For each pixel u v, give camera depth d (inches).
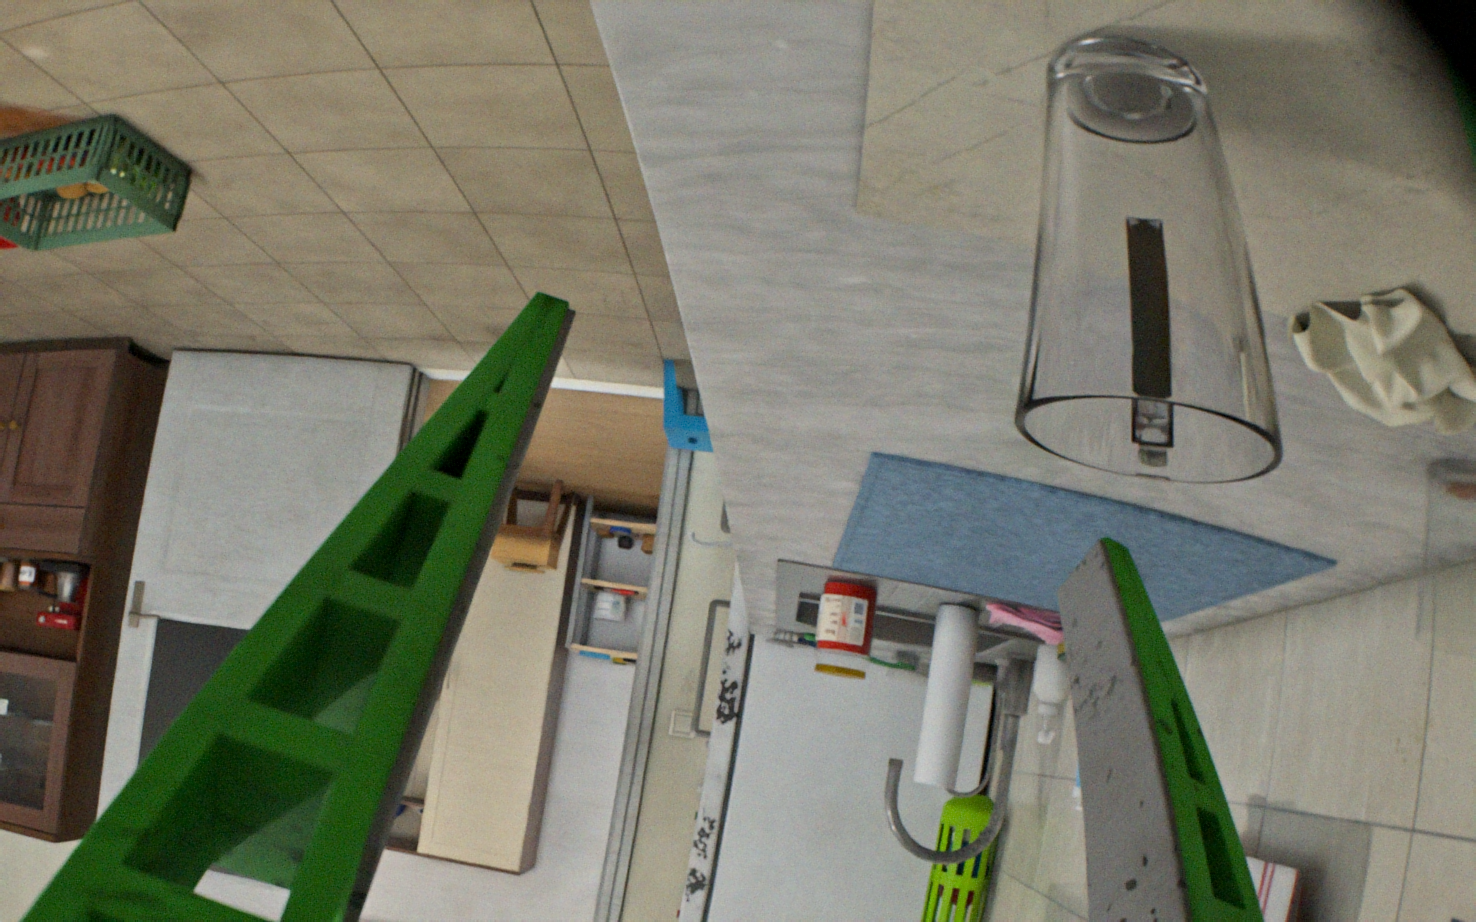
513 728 232.00
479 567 3.48
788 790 94.18
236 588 151.72
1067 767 65.26
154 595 153.45
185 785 2.77
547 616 228.92
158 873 2.89
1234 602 35.44
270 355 149.23
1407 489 17.83
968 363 20.74
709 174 15.29
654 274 100.72
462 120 74.38
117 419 148.82
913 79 10.87
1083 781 4.36
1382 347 11.24
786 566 53.08
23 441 149.74
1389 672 25.02
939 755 55.59
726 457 34.11
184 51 65.72
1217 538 27.25
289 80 70.00
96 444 145.76
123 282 121.86
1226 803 3.75
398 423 147.34
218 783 3.05
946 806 82.77
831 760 93.06
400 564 3.88
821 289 18.96
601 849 244.24
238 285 120.68
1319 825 29.16
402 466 3.65
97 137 76.70
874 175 13.75
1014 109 10.76
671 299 106.76
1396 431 15.34
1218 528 26.63
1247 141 9.16
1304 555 25.75
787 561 51.88
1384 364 11.92
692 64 12.08
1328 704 29.40
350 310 126.49
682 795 141.33
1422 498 17.87
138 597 153.52
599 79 64.99
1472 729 19.83
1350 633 27.94
